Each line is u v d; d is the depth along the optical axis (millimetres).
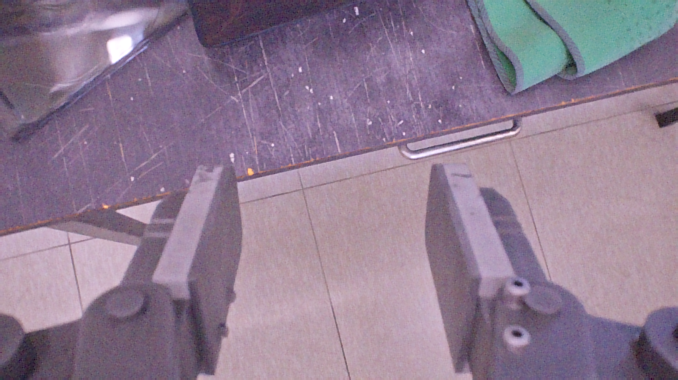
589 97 355
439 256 105
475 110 344
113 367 66
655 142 1190
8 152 306
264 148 324
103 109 316
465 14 353
